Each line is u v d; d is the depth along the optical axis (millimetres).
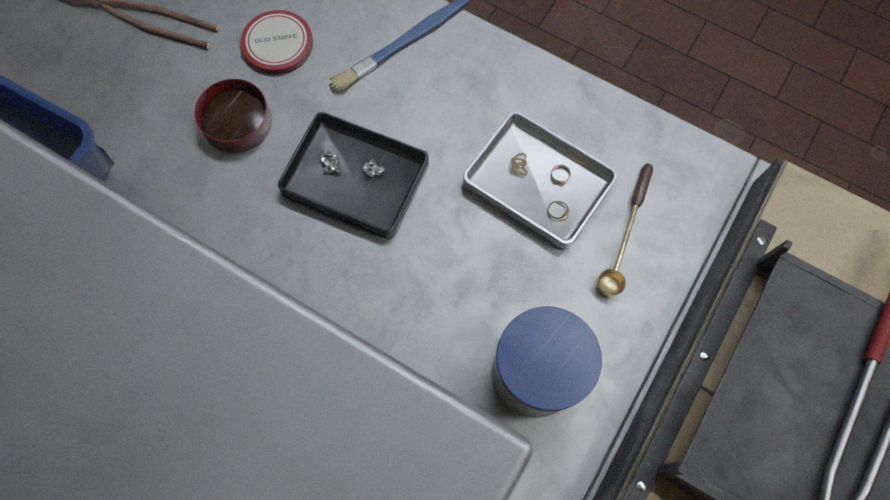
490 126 721
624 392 636
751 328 550
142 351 161
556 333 563
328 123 714
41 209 172
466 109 727
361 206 686
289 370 160
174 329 163
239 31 754
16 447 154
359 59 745
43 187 174
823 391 535
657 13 1825
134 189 693
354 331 650
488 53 749
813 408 531
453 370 640
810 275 565
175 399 157
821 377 539
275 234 680
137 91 729
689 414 565
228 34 753
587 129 721
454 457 154
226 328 163
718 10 1830
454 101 730
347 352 161
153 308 164
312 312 165
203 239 677
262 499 151
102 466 153
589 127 722
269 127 712
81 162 646
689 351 587
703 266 678
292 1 767
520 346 560
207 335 162
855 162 1693
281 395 158
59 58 740
